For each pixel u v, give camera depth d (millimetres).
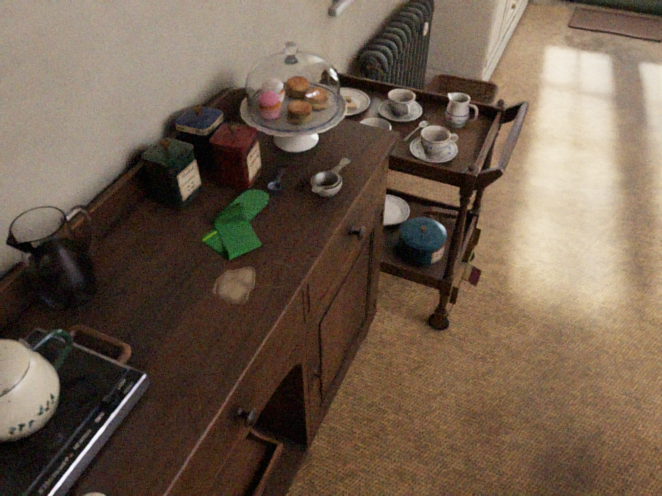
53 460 817
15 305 1050
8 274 1038
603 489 1697
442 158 1702
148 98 1287
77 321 1053
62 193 1132
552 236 2489
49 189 1098
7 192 1012
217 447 996
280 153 1436
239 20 1538
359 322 1837
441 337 2101
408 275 1988
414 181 2774
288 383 1451
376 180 1480
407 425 1848
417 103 1923
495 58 3515
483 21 3067
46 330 1038
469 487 1703
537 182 2765
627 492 1691
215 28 1447
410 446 1796
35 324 1048
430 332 2117
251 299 1089
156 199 1297
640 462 1756
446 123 1853
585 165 2863
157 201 1302
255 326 1043
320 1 1969
